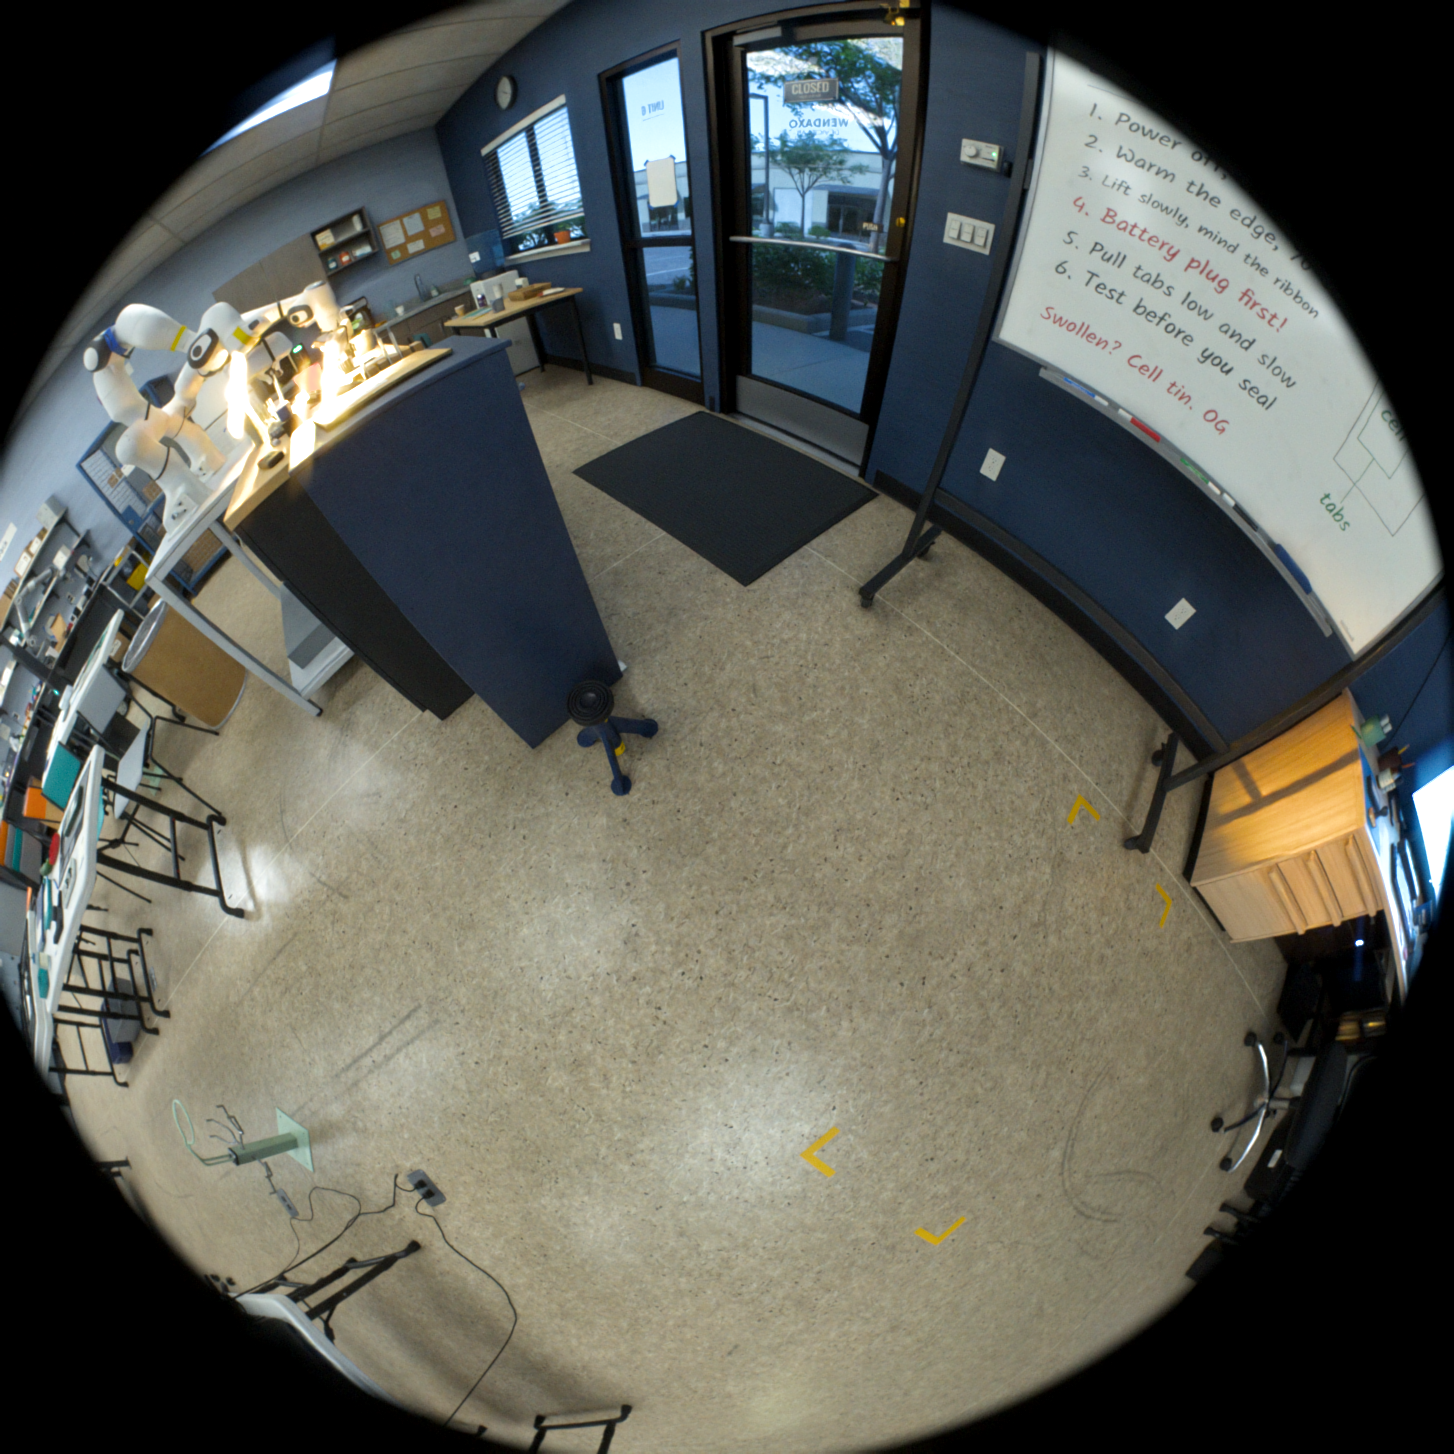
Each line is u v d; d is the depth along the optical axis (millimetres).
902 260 861
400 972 947
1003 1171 593
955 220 611
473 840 1129
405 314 2036
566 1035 890
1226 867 687
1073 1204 448
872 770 1170
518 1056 858
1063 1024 778
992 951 915
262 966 900
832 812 1125
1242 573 626
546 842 1123
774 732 1237
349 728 1321
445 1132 728
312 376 777
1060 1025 779
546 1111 788
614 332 2111
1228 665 805
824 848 1084
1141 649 812
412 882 1072
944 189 536
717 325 1629
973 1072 768
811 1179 679
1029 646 1334
